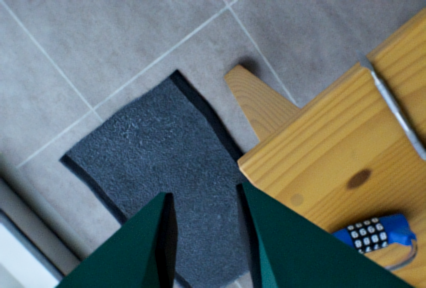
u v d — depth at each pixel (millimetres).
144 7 997
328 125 326
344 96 321
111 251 82
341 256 71
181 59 1033
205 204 1131
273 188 338
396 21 1034
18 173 1089
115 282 70
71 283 72
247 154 345
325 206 345
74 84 1036
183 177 1108
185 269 1181
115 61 1026
